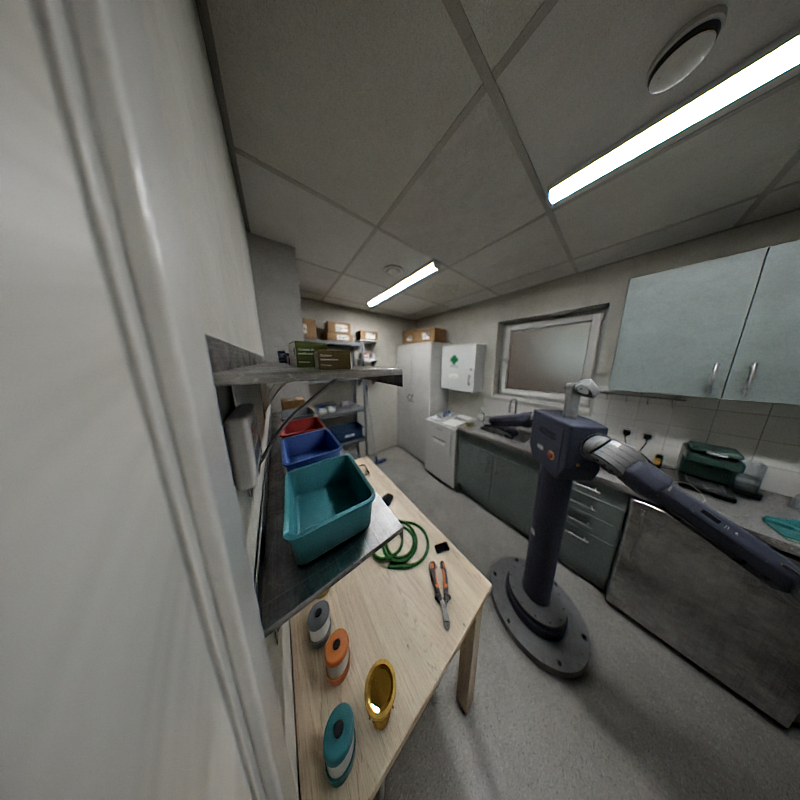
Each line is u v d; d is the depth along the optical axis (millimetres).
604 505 1135
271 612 236
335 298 2114
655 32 399
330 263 1360
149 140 98
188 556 107
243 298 526
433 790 647
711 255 1043
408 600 649
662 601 961
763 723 760
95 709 53
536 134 582
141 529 78
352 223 963
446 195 799
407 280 1567
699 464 1030
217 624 127
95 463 63
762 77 430
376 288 1826
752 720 767
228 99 506
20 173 53
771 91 482
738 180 725
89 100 77
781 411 931
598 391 845
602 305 1446
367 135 587
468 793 642
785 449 932
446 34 404
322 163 671
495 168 686
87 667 53
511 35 404
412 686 475
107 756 54
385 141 603
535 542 1033
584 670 895
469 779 664
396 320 2992
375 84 478
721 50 421
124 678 63
